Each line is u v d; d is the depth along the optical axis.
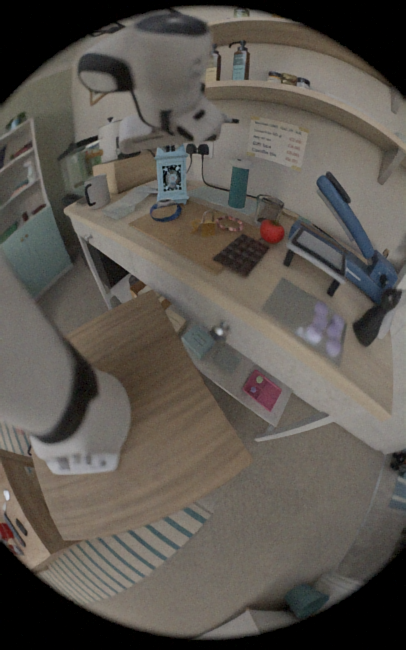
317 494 0.588
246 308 0.256
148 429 0.239
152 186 0.557
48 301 1.260
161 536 0.484
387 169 0.167
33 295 1.180
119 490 0.177
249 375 0.821
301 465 0.706
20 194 0.709
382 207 0.282
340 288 0.304
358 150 0.229
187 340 0.849
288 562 0.340
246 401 0.751
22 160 0.507
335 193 0.242
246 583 0.281
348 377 0.196
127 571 0.285
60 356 0.123
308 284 0.298
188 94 0.110
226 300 0.272
